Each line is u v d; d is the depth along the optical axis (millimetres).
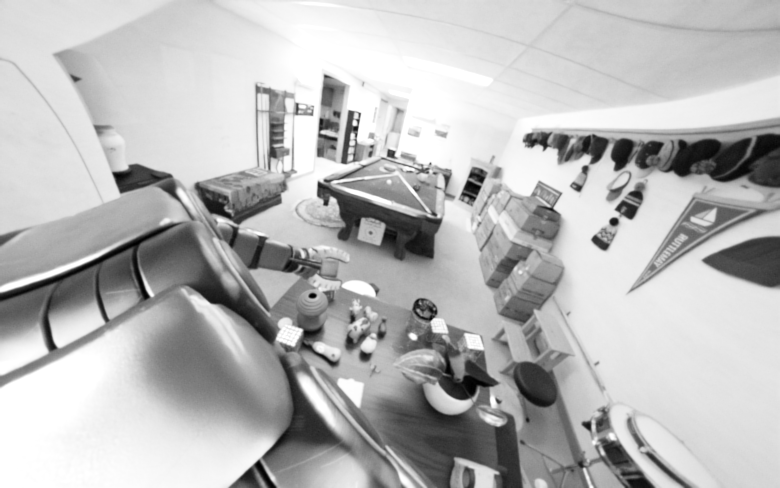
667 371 870
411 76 3500
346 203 2370
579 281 1696
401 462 69
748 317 713
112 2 733
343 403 50
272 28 2275
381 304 867
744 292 736
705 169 855
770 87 862
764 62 810
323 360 619
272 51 2562
